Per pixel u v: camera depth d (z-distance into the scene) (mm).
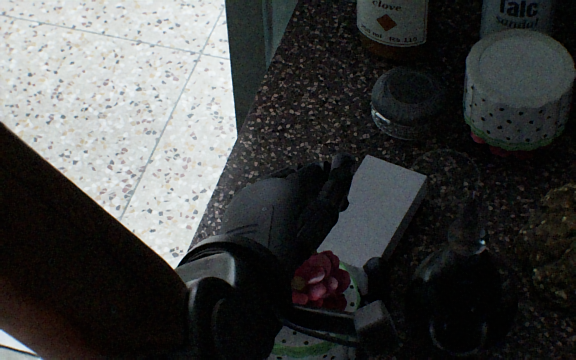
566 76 993
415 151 1048
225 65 2233
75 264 579
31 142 2143
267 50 1288
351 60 1111
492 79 995
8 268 553
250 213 802
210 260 733
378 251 964
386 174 1008
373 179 1005
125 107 2182
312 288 895
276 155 1050
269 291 744
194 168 2098
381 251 964
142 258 629
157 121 2161
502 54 1010
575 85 1042
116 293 601
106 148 2129
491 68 1002
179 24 2297
